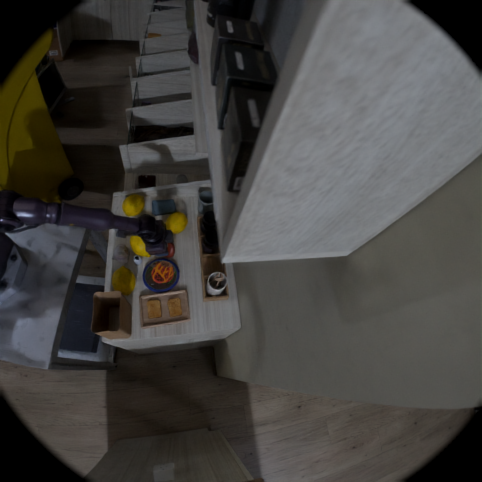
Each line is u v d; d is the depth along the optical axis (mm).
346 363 329
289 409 1589
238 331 932
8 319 685
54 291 762
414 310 228
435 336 205
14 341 663
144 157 1183
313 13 82
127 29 2840
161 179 1287
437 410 1781
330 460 1482
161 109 1256
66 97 2407
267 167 148
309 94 107
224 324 862
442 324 199
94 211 533
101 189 2013
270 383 616
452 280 191
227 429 1458
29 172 1468
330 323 365
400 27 82
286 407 1592
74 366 851
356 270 309
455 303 188
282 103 113
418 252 224
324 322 381
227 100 312
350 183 175
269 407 1570
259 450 1437
